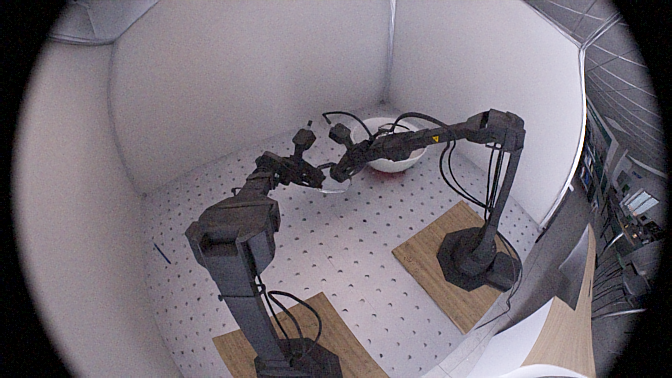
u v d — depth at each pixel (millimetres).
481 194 820
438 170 910
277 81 900
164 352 318
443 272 593
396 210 772
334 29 864
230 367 388
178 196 809
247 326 240
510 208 766
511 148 333
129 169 669
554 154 540
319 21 804
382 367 429
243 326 240
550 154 560
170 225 701
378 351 463
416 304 550
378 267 633
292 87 958
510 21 428
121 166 602
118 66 328
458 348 1096
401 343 475
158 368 162
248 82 831
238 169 907
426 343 466
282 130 1072
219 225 223
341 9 805
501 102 698
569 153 453
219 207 287
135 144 646
